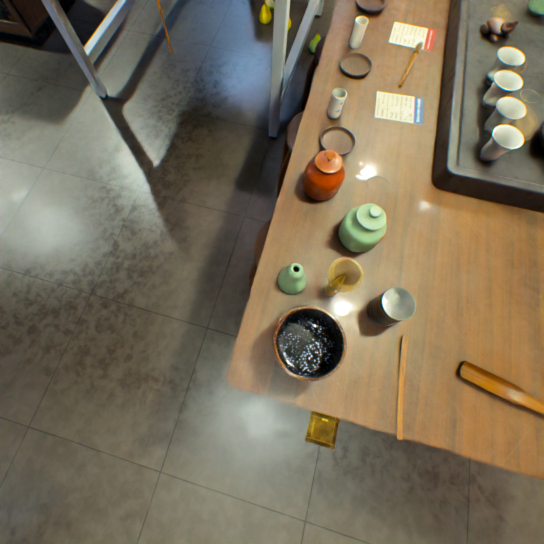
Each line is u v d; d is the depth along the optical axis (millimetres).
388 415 472
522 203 582
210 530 1010
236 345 508
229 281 1303
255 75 1713
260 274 550
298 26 1852
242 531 1009
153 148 1542
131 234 1379
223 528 1012
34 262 1334
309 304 531
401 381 486
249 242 1363
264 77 1708
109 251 1351
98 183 1472
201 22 1867
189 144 1549
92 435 1106
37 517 1024
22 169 1502
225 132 1574
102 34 1503
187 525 1015
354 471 1067
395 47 749
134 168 1501
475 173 560
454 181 577
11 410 1134
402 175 621
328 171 519
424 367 496
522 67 669
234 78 1706
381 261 558
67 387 1161
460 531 1009
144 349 1209
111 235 1377
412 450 1088
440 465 1072
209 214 1411
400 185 613
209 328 1236
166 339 1222
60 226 1394
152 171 1494
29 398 1148
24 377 1173
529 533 1006
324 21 1867
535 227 581
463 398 480
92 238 1373
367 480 1057
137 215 1411
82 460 1079
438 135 645
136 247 1357
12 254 1348
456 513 1025
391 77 715
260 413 1130
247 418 1125
